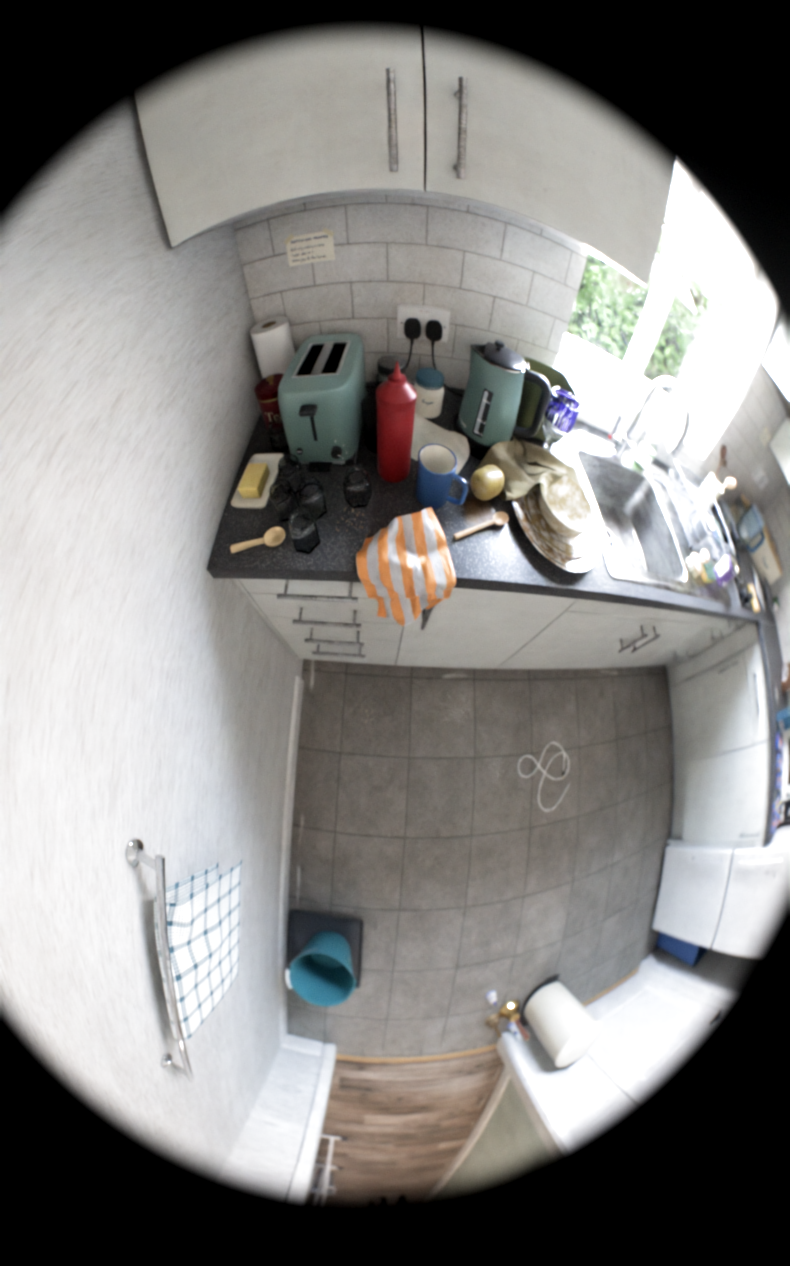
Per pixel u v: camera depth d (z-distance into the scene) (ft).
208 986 0.973
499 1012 2.288
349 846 3.743
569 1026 1.178
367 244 1.419
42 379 0.409
